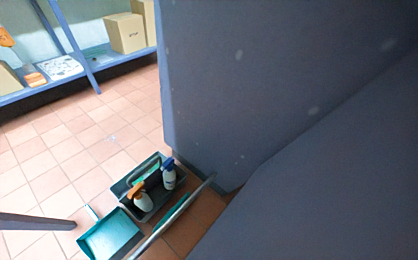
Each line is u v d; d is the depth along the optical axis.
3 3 0.684
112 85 1.062
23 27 0.783
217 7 0.190
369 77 0.140
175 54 0.292
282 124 0.233
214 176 0.489
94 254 0.483
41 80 0.739
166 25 0.262
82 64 0.799
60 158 0.694
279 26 0.162
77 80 1.091
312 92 0.180
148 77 1.140
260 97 0.230
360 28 0.125
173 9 0.233
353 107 0.132
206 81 0.283
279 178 0.155
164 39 0.286
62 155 0.704
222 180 0.503
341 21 0.130
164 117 0.502
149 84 1.083
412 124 0.061
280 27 0.162
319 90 0.174
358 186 0.061
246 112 0.266
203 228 0.543
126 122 0.845
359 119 0.105
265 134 0.268
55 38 0.877
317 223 0.065
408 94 0.078
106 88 1.038
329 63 0.153
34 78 0.785
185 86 0.332
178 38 0.263
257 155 0.315
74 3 0.860
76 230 0.525
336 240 0.052
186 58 0.280
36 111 0.881
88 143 0.750
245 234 0.119
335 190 0.071
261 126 0.263
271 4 0.154
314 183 0.092
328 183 0.080
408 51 0.115
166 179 0.501
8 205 0.565
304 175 0.112
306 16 0.143
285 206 0.100
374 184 0.056
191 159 0.571
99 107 0.916
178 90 0.359
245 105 0.258
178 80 0.336
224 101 0.284
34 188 0.607
